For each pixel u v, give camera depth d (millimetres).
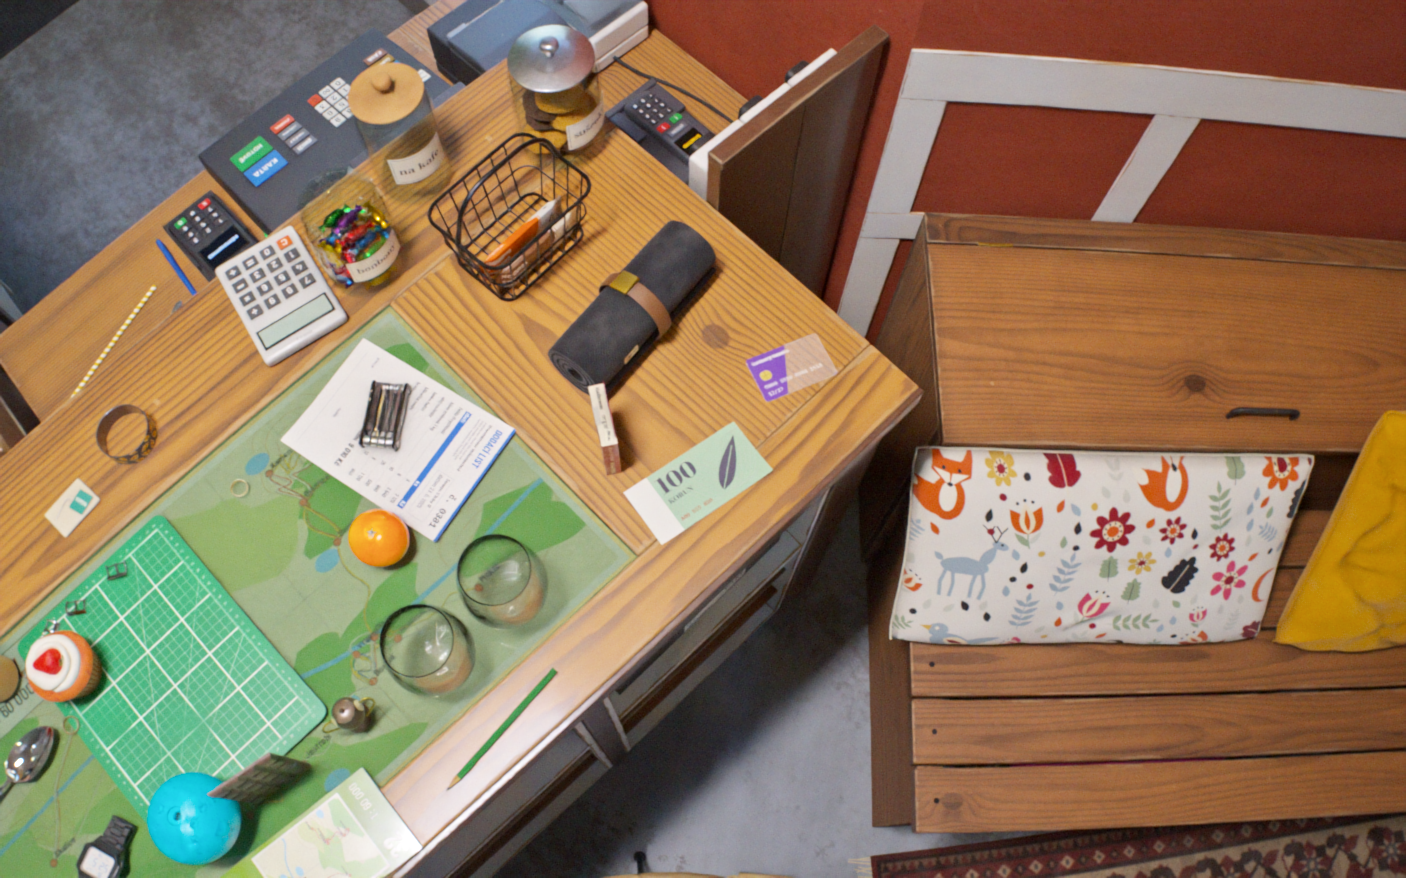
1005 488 1440
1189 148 1403
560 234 1230
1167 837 1909
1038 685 1594
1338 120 1307
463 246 1146
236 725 1075
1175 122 1345
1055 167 1467
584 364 1131
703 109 1596
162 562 1134
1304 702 1575
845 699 2014
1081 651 1610
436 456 1174
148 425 1165
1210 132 1366
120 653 1100
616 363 1152
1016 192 1531
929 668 1605
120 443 1184
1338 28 1155
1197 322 1508
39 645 1039
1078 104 1326
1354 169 1414
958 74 1287
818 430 1182
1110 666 1601
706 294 1239
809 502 1160
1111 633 1548
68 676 1032
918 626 1566
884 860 1908
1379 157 1382
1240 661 1599
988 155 1451
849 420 1186
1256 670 1594
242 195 1473
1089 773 1548
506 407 1194
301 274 1233
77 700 1083
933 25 1215
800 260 1648
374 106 1134
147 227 1541
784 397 1196
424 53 1640
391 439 1167
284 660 1098
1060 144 1417
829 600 2077
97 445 1183
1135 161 1433
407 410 1193
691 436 1181
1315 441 1444
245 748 1067
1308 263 1548
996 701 1587
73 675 1034
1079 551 1459
